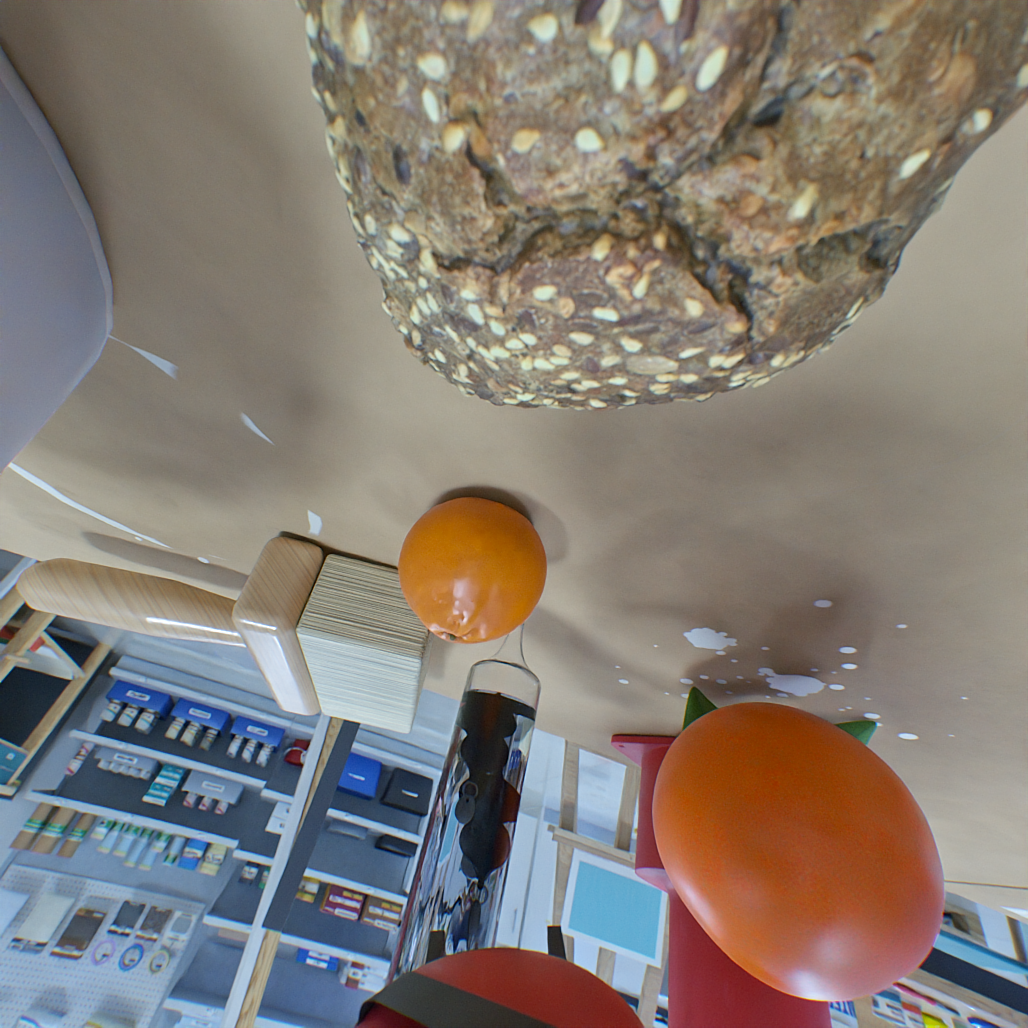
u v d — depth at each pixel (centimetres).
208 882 390.8
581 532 22.5
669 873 23.9
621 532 21.8
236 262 16.2
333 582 27.4
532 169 8.7
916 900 20.0
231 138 13.5
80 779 395.6
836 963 20.1
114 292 18.2
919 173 9.0
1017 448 15.2
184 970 368.3
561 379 11.7
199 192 14.8
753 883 20.6
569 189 8.6
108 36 12.7
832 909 19.8
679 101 7.8
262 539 29.6
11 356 14.5
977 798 33.7
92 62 13.2
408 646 26.3
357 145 10.1
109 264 17.4
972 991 138.5
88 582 31.3
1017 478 16.0
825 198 8.7
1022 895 45.6
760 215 8.6
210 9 11.8
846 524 18.7
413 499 23.4
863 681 26.5
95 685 425.6
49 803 353.7
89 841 383.1
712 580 23.0
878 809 20.8
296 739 431.4
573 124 8.2
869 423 15.5
